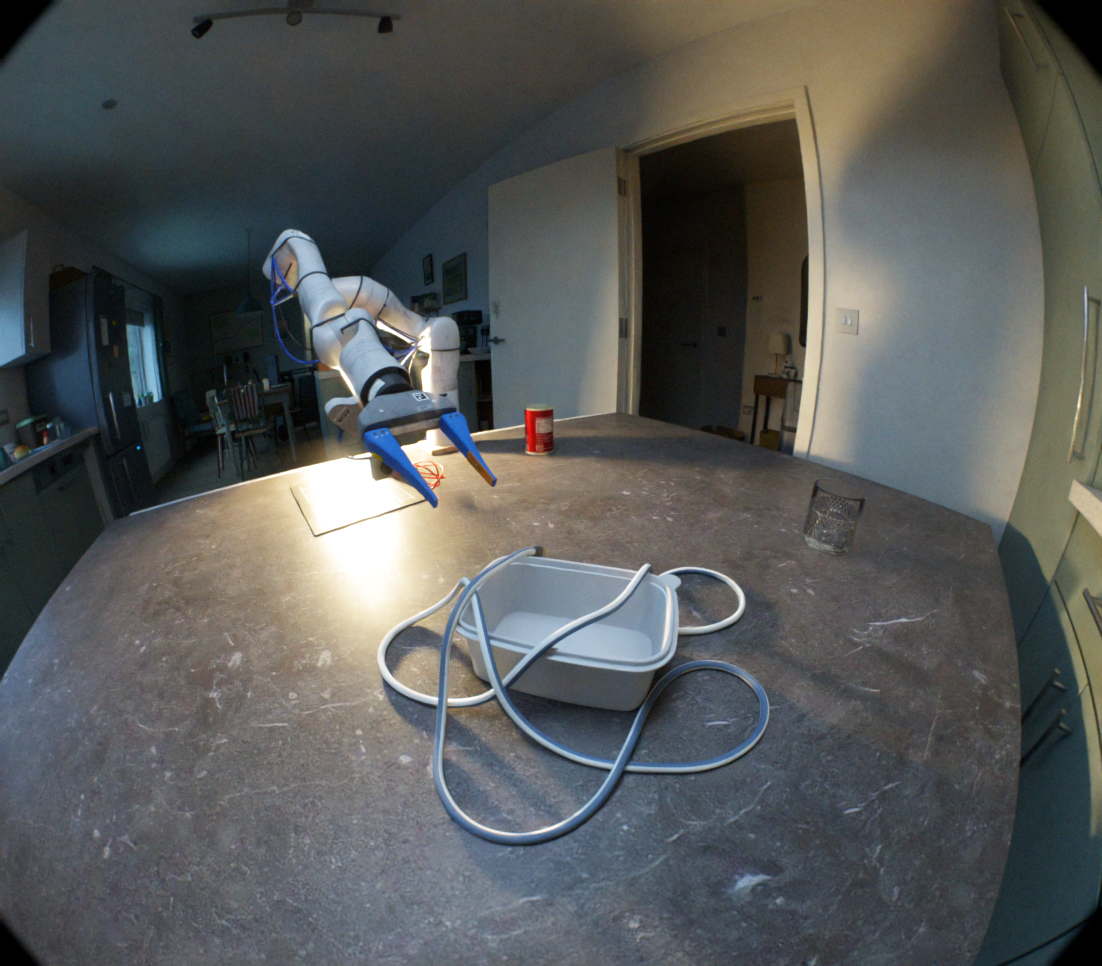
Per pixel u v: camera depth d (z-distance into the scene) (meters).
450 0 0.699
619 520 0.611
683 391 3.801
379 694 0.293
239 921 0.085
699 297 3.329
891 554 0.459
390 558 0.506
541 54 1.144
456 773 0.229
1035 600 0.332
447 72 1.239
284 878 0.127
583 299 1.880
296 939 0.090
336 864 0.148
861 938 0.068
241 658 0.304
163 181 1.247
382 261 5.332
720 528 0.575
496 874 0.159
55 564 0.776
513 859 0.170
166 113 0.684
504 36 0.988
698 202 2.955
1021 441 0.564
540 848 0.177
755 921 0.109
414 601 0.421
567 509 0.653
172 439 3.758
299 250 0.535
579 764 0.238
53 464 0.838
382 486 0.758
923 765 0.162
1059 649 0.194
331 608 0.398
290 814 0.173
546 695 0.296
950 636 0.277
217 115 0.943
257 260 3.877
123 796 0.119
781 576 0.443
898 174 0.632
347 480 0.796
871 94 0.535
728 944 0.100
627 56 1.123
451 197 3.039
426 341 0.893
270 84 0.911
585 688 0.280
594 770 0.233
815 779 0.191
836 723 0.232
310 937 0.095
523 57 1.166
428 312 3.961
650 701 0.282
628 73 1.250
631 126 1.395
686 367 3.693
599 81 1.376
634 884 0.150
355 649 0.342
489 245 2.147
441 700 0.268
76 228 0.997
